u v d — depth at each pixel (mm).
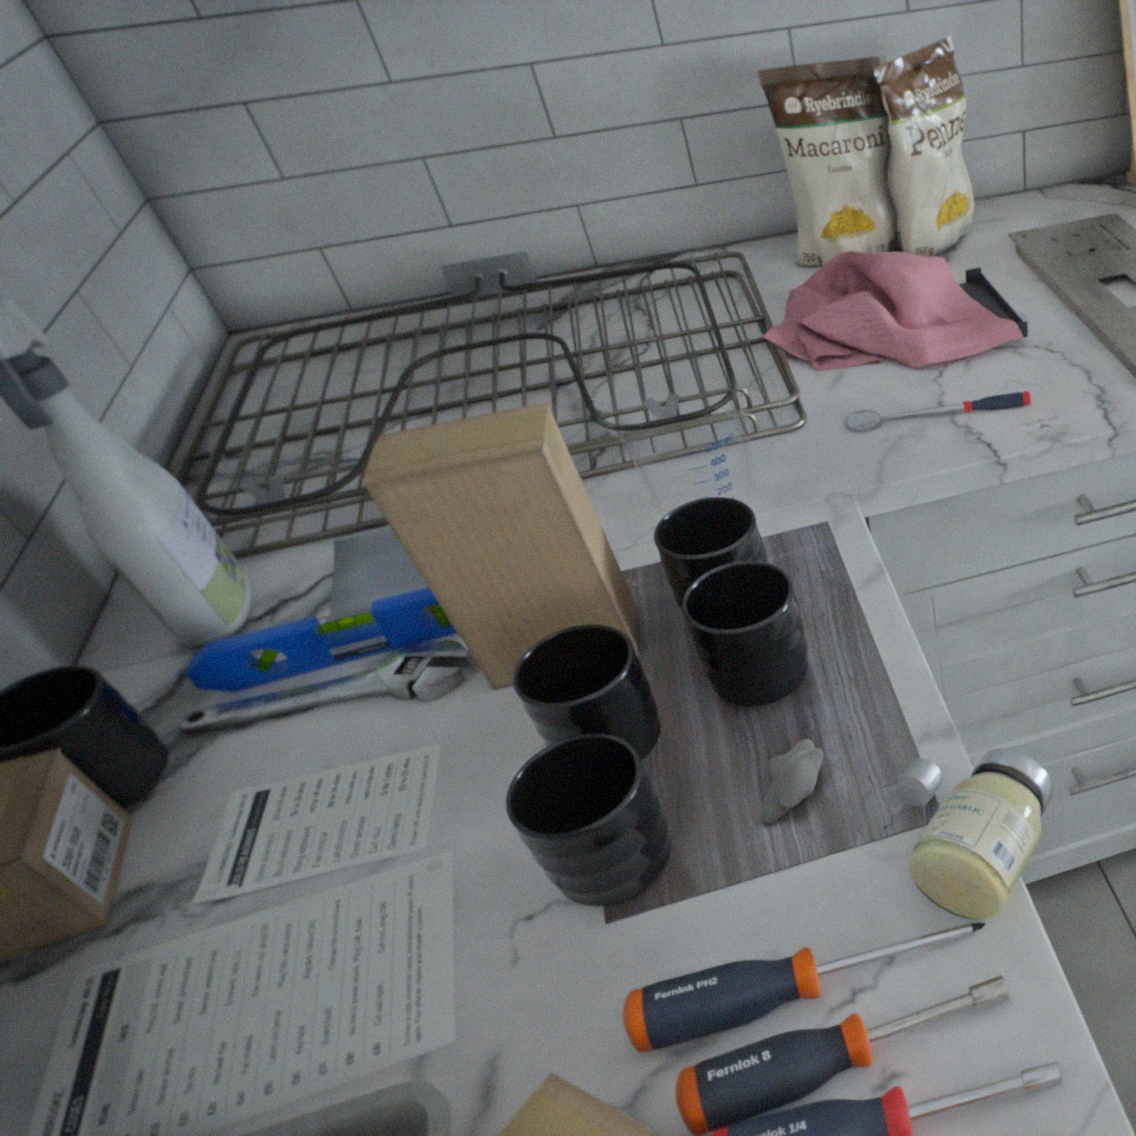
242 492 891
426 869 632
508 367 1091
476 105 1151
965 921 586
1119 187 1426
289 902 620
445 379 1078
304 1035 555
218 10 1026
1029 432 968
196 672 737
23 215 882
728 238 1340
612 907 603
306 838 654
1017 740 1314
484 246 1250
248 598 829
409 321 1223
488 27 1108
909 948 564
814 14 1202
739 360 1106
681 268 1198
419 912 609
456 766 694
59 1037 562
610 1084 527
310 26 1058
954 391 1033
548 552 678
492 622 705
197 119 1078
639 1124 468
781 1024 546
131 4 1002
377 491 618
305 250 1191
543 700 666
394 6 1070
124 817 665
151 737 685
